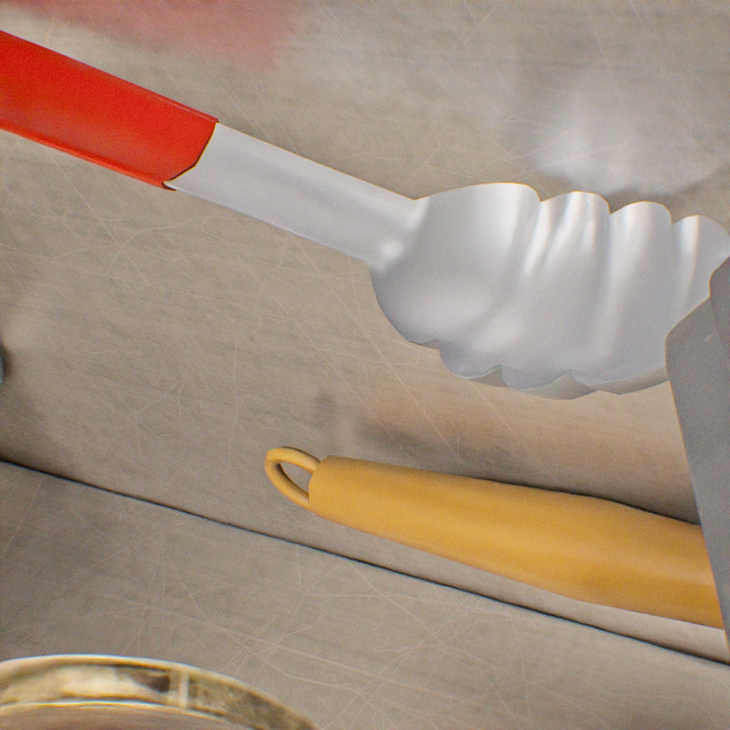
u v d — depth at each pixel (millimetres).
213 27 266
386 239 254
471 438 316
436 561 361
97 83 282
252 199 263
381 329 305
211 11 264
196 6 265
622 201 246
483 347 245
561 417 295
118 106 279
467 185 262
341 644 364
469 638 352
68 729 128
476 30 236
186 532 404
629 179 241
